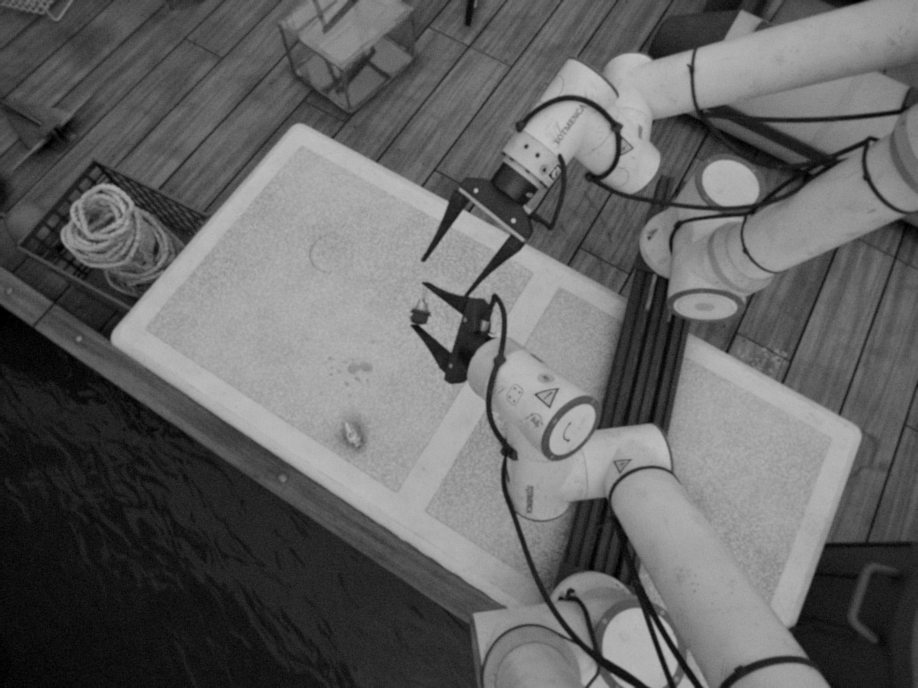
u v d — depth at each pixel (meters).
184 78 1.966
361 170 1.154
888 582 0.916
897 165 0.553
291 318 1.039
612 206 1.832
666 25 1.779
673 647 0.464
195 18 2.064
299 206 1.120
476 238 1.107
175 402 1.453
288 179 1.141
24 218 1.599
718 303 0.842
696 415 0.997
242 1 2.097
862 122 1.606
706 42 1.696
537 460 0.574
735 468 0.967
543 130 0.649
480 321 0.659
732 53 0.647
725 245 0.785
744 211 0.853
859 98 1.598
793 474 0.966
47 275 1.699
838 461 0.977
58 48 2.004
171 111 1.917
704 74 0.667
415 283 1.070
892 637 0.830
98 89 1.943
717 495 0.951
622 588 0.842
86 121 1.896
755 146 1.872
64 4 2.075
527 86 1.991
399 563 1.337
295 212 1.115
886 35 0.563
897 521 1.518
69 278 1.469
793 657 0.375
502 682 0.573
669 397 0.977
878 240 1.817
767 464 0.971
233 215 1.111
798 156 1.758
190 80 1.964
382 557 1.341
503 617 0.689
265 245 1.089
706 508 0.943
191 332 1.025
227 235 1.094
